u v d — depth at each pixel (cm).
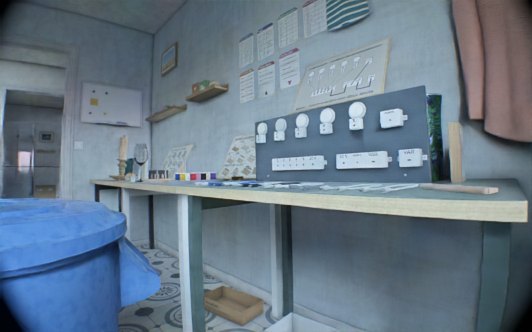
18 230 31.3
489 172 81.5
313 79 124.5
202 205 102.3
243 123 176.9
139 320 132.9
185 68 241.1
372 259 110.8
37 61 343.8
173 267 217.8
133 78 287.8
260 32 166.7
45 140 583.6
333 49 127.5
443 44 92.2
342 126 93.9
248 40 175.3
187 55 239.2
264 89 162.7
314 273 132.4
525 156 73.7
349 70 110.2
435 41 94.2
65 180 235.2
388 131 82.0
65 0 222.4
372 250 111.0
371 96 86.3
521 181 74.3
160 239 274.4
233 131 184.8
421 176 74.6
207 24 215.3
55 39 232.3
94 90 257.8
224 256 189.2
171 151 245.2
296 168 104.8
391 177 81.0
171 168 224.0
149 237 272.9
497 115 75.2
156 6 251.7
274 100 156.1
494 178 80.3
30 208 40.7
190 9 239.6
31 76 345.0
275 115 155.2
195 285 96.7
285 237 134.8
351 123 88.1
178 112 246.3
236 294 156.5
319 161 97.2
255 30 170.3
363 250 114.0
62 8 233.9
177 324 131.0
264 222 159.8
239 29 182.9
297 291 139.9
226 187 80.0
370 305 110.2
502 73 74.1
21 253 28.6
